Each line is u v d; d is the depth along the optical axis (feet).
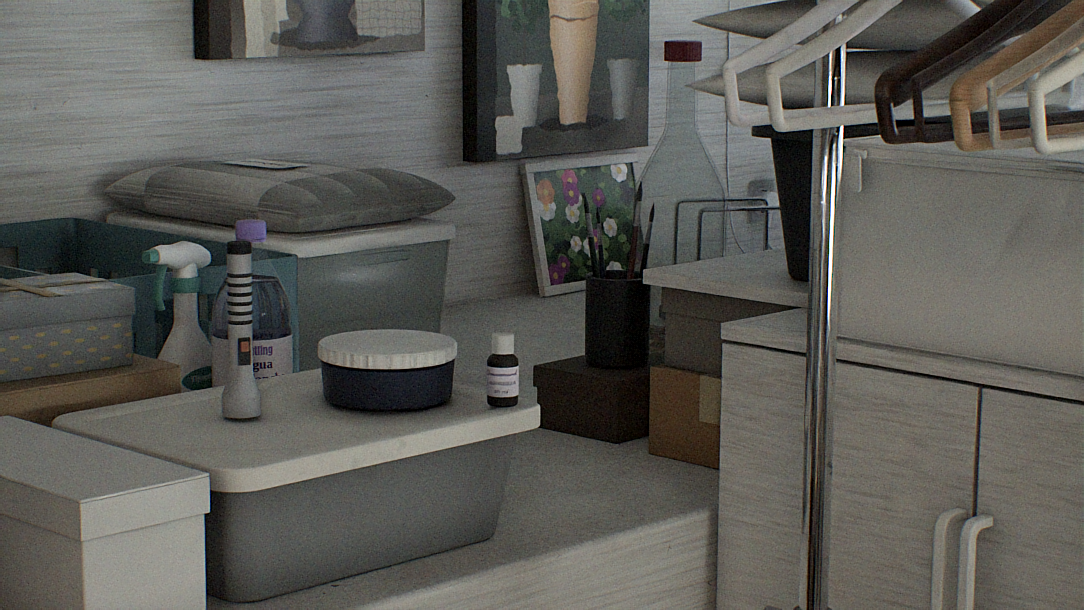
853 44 7.373
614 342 8.171
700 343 7.711
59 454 5.961
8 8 8.997
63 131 9.266
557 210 11.425
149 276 7.738
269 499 6.005
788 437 6.863
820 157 5.384
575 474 7.590
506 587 6.482
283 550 6.099
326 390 6.677
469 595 6.371
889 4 4.963
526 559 6.556
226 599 6.087
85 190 9.384
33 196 9.198
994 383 6.304
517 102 11.066
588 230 8.177
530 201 11.277
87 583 5.538
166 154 9.671
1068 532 6.188
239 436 6.289
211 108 9.819
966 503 6.420
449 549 6.618
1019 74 4.359
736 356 6.974
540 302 11.159
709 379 7.646
